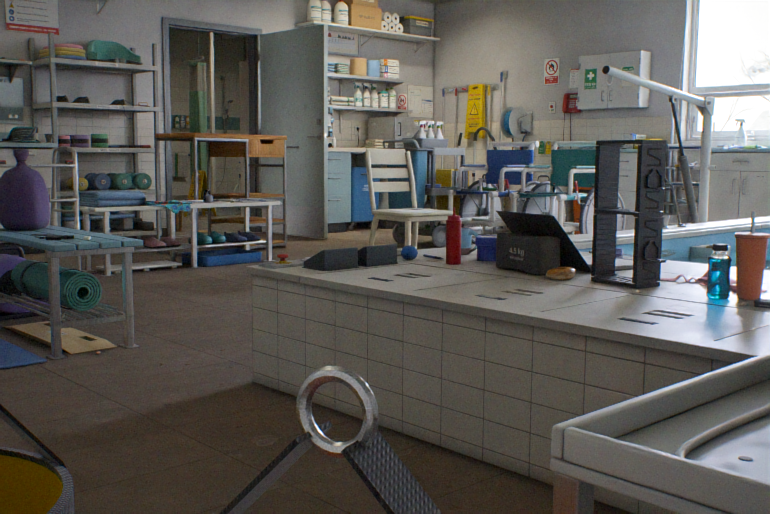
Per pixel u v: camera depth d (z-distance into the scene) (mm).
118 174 7636
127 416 2672
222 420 2638
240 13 8779
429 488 2108
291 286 2872
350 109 9642
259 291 3015
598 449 675
